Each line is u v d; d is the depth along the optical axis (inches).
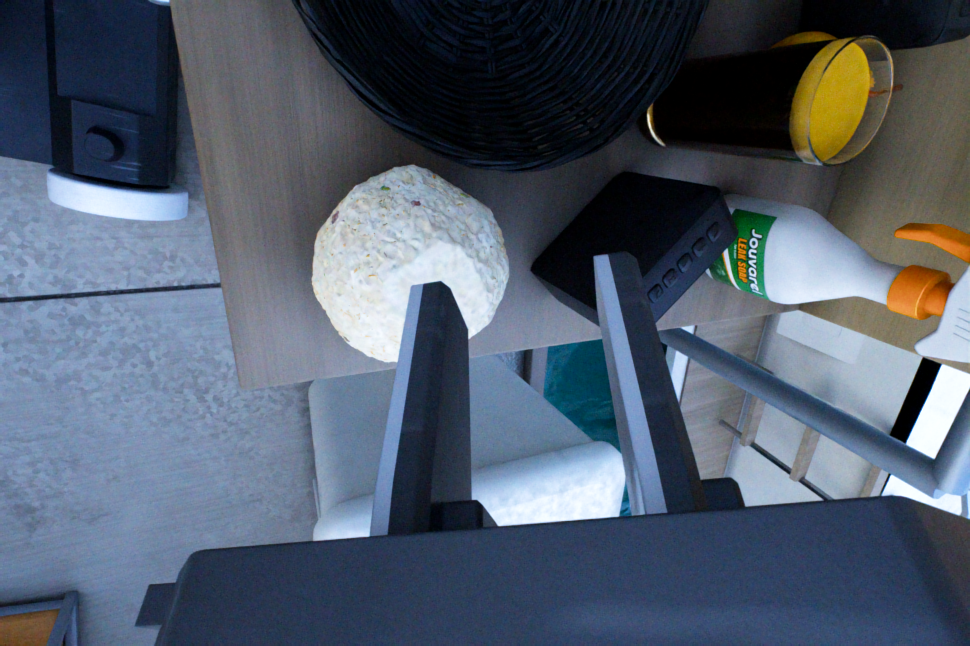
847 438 25.96
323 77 11.64
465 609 2.30
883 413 63.13
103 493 46.36
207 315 43.96
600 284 4.04
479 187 14.20
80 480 45.10
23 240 36.92
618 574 2.25
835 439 26.66
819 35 14.43
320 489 35.05
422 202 10.07
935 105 17.05
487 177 14.18
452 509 3.39
